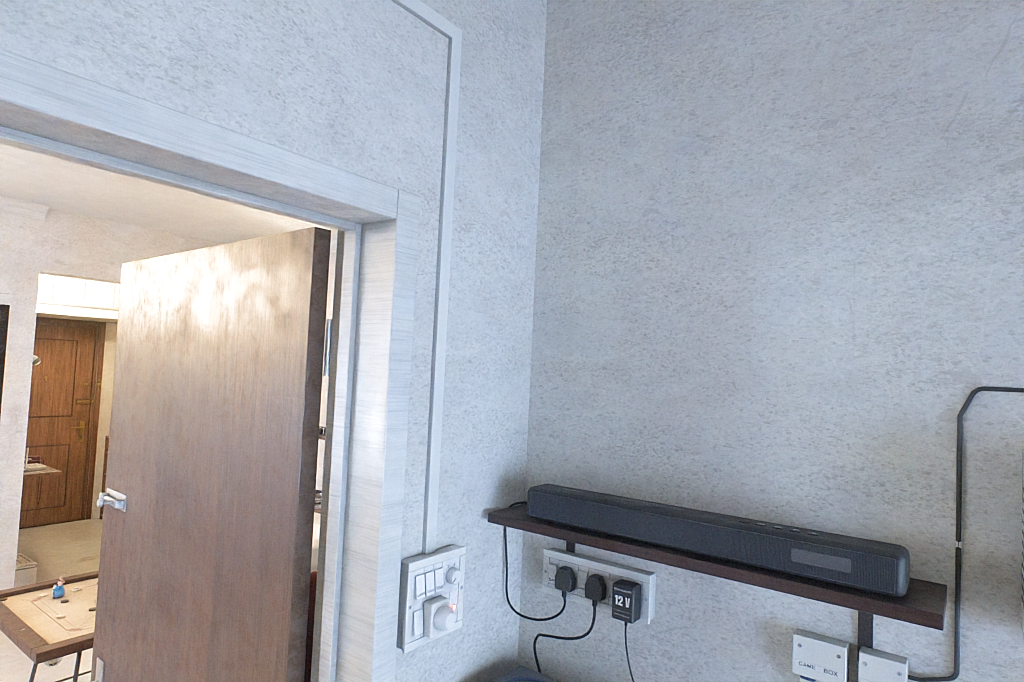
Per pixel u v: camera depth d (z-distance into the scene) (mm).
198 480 1257
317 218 969
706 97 1127
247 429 1149
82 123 638
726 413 1069
